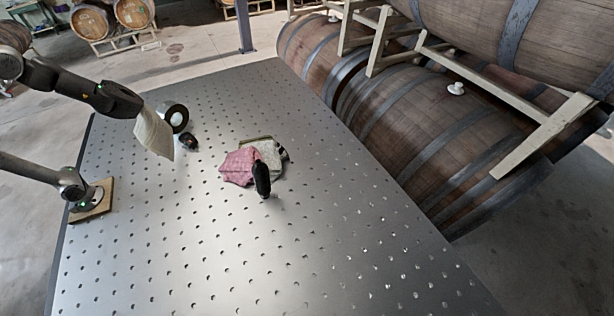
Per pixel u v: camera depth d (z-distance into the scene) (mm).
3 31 3038
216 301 506
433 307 465
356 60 1296
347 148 818
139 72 3200
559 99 922
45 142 2254
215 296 514
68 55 4022
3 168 460
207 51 3518
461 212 776
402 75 1059
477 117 806
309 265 555
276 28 4046
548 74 469
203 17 4829
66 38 4845
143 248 599
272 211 665
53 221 1593
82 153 875
